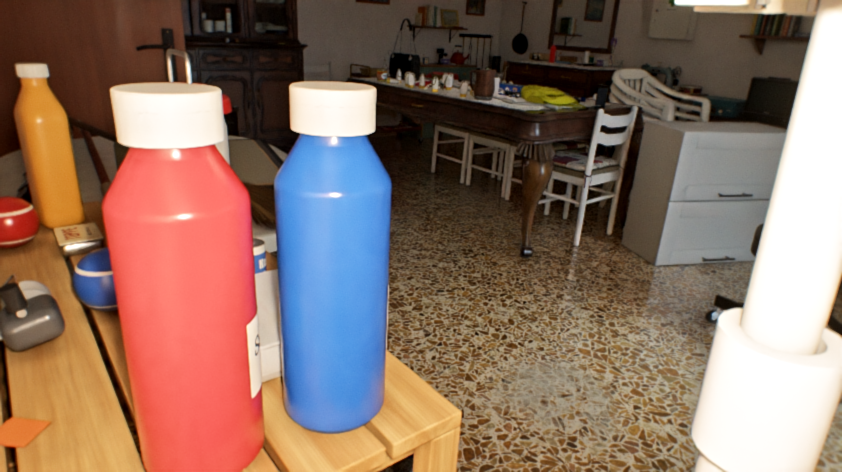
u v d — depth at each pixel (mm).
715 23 4937
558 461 1648
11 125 2148
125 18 2194
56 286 665
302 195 377
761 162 3028
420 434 460
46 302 535
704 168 2959
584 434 1765
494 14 6847
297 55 5010
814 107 168
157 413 364
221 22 4668
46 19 2084
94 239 757
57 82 2166
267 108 5004
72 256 748
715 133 2888
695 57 5127
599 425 1810
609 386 2016
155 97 303
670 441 1755
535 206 3069
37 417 451
